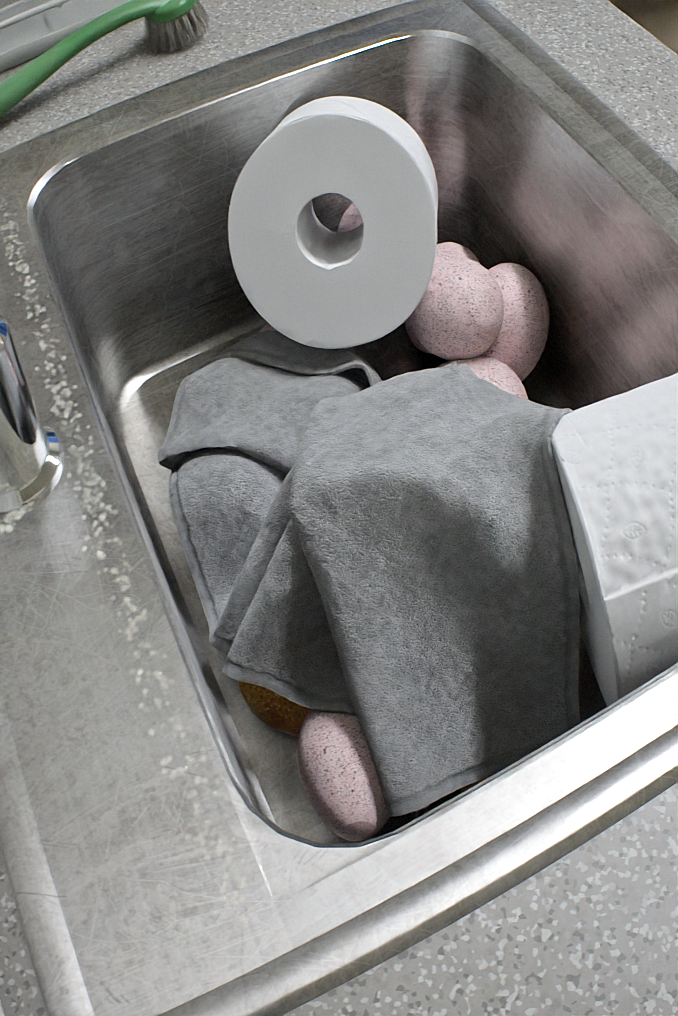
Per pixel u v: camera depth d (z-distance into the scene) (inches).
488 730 21.36
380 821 20.95
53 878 14.90
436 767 20.78
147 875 14.86
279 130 24.79
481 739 21.30
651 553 17.79
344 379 26.98
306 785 21.44
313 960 13.89
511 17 28.65
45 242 25.86
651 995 13.23
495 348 27.92
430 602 20.61
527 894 14.33
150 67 28.57
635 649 18.13
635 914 13.96
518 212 28.54
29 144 26.55
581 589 21.30
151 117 26.72
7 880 15.01
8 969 14.16
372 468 20.02
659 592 17.81
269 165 25.13
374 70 28.60
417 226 25.42
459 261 26.31
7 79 27.38
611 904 14.09
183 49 29.00
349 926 14.18
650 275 23.59
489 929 14.08
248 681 21.59
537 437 19.66
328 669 22.17
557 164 25.88
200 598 25.20
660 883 14.18
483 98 28.31
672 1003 13.11
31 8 31.89
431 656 20.80
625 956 13.61
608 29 28.01
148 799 15.59
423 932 14.06
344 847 14.94
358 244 26.89
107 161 26.65
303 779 21.57
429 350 27.24
